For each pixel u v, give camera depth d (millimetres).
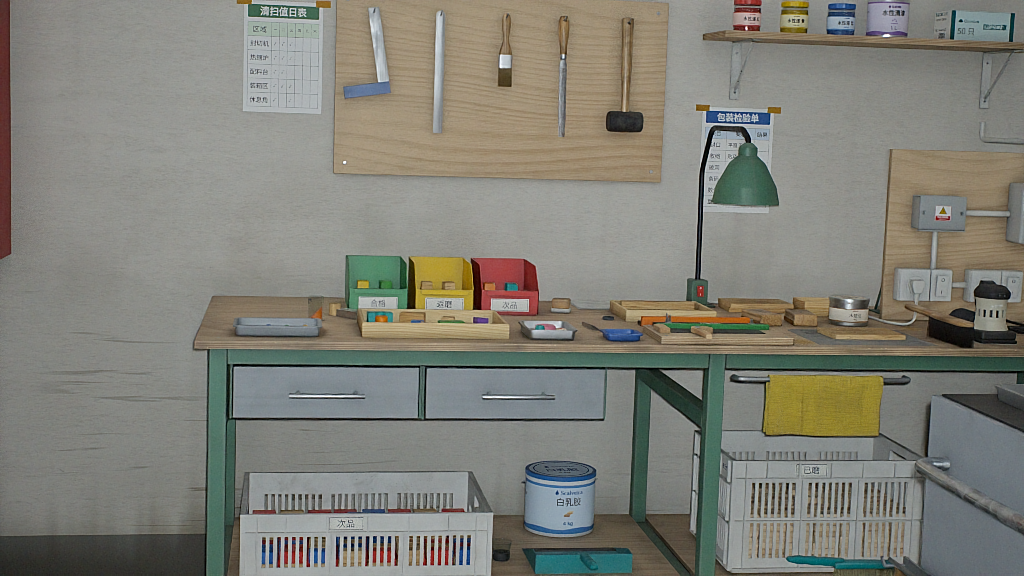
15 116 3948
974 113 4348
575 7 4121
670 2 4175
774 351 3486
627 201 4224
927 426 4442
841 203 4320
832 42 4089
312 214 4095
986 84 4339
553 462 4158
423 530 3583
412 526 3578
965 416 2273
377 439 4196
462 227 4161
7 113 3899
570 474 4027
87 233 4011
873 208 4336
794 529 3759
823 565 3666
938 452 2364
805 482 3748
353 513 3550
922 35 4296
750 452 4075
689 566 3794
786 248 4311
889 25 4118
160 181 4023
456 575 3605
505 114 4127
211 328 3464
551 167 4164
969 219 4040
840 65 4270
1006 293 3647
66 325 4031
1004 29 4176
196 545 4153
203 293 4076
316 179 4085
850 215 4328
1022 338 3770
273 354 3340
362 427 4186
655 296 4269
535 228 4193
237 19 4004
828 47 4259
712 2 4193
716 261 4284
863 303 3877
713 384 3504
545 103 4140
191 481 4131
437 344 3363
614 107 4171
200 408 4111
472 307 3843
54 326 4026
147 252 4040
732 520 3722
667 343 3465
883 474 3777
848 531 3793
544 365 3437
